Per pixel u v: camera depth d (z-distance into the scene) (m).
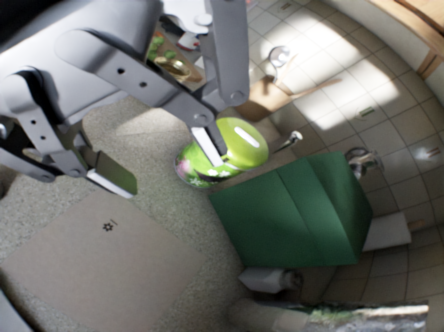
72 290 0.135
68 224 0.177
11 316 0.054
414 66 0.281
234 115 0.528
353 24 0.348
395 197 0.443
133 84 0.053
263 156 0.268
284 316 0.158
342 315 0.117
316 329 0.115
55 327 0.086
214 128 0.092
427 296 0.147
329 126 0.535
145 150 0.301
